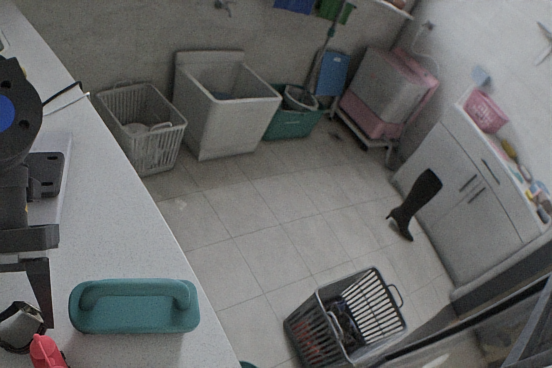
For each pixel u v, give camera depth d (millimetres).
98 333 326
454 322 1319
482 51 583
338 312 1172
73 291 329
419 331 1300
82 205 408
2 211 248
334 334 992
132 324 319
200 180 1536
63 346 354
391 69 1091
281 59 1353
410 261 1426
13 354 352
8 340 357
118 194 413
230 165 1574
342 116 1667
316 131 1709
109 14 974
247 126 1368
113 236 394
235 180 1541
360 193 1555
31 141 177
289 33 1166
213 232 1442
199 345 354
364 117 1515
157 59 1259
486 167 840
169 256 385
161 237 393
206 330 359
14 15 628
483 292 1087
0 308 368
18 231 247
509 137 734
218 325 360
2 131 169
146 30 1089
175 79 1353
